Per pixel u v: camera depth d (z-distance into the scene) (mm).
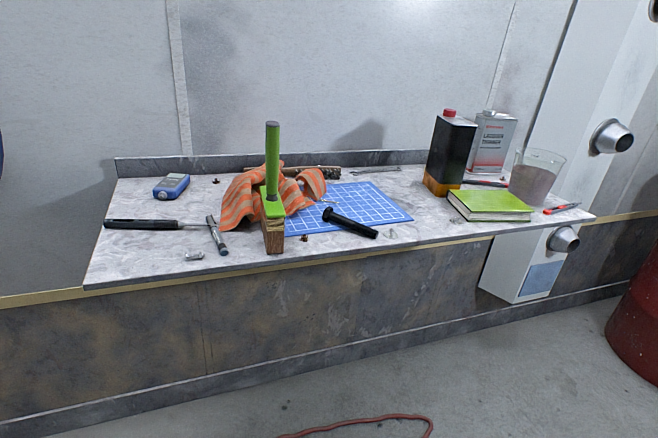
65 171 861
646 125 1513
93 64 782
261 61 893
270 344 1361
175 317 1158
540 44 1146
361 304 1428
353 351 1536
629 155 1570
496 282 1550
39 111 789
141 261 611
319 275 1282
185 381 1295
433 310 1608
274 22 862
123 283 573
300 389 1429
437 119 941
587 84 1144
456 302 1638
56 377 1113
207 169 945
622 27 1051
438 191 944
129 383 1221
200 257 626
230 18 828
